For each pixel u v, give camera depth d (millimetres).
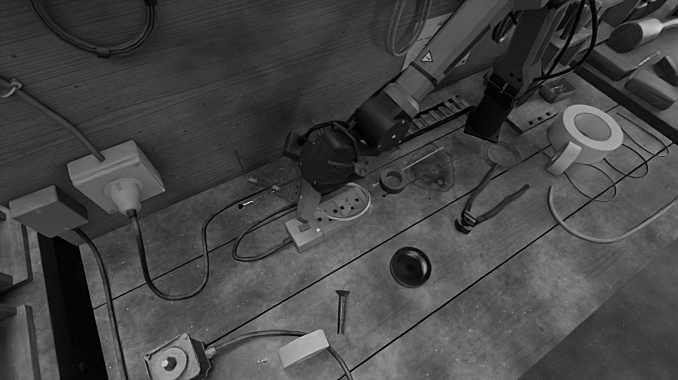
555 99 769
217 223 580
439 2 557
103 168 417
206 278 521
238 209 597
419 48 624
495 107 644
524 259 572
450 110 711
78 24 313
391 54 543
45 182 423
